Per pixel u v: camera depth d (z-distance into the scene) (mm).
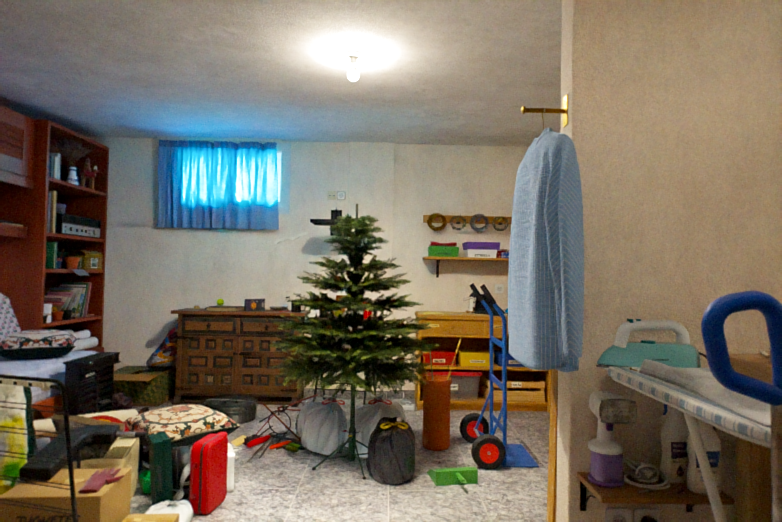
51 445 2268
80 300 4455
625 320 1676
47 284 4548
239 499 2572
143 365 4725
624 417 1504
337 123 4201
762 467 1550
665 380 1286
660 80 1700
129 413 3147
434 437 3338
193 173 4671
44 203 3876
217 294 4752
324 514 2429
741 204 1692
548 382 4361
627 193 1688
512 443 3520
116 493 2085
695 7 1708
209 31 2633
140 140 4780
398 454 2767
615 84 1697
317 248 4776
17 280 3857
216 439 2477
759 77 1705
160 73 3208
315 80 3274
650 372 1356
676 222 1688
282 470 2960
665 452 1597
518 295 1813
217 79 3289
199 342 4393
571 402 1667
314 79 3257
